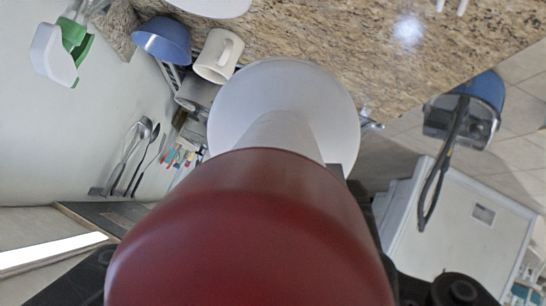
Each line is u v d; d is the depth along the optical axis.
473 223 2.212
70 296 0.075
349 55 0.474
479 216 2.212
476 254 2.159
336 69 0.539
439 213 2.360
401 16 0.325
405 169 3.112
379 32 0.378
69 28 0.327
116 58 0.836
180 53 0.782
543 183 1.567
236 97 0.127
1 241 0.514
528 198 1.867
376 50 0.418
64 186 0.893
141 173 1.409
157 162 1.684
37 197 0.793
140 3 0.712
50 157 0.767
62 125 0.753
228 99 0.130
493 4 0.220
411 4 0.298
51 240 0.627
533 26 0.204
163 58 0.814
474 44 0.279
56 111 0.708
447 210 2.332
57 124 0.733
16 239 0.551
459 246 2.239
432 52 0.341
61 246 0.579
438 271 2.286
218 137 0.134
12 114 0.589
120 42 0.774
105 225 0.877
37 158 0.722
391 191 3.602
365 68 0.478
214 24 0.639
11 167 0.653
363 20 0.378
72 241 0.632
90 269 0.081
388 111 0.558
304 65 0.115
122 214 1.131
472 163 2.053
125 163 1.203
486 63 0.288
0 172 0.629
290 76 0.115
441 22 0.289
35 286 0.429
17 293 0.390
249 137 0.069
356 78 0.525
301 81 0.113
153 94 1.194
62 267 0.530
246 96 0.123
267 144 0.056
